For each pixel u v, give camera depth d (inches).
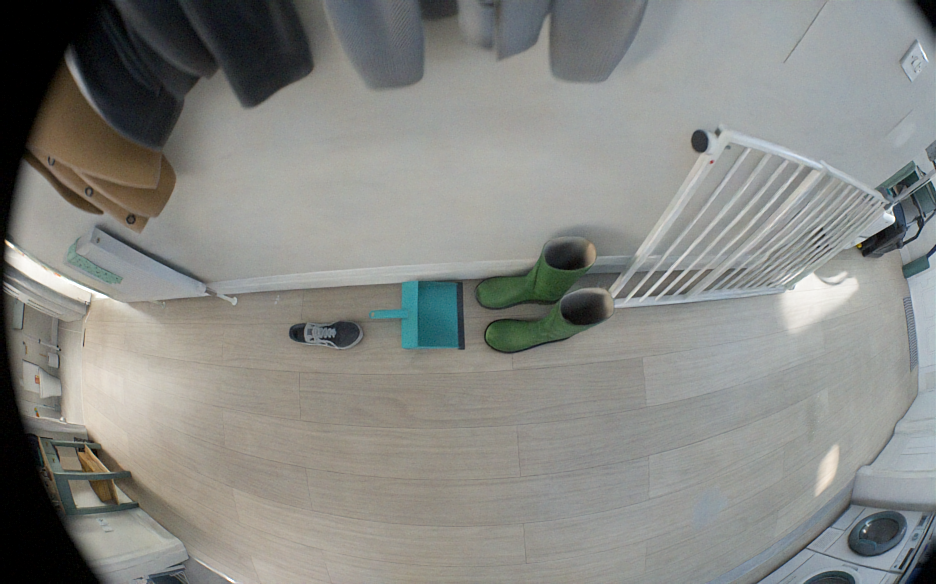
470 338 39.51
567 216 27.59
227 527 27.35
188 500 27.10
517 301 39.60
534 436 36.38
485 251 34.44
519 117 15.71
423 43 8.00
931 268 34.44
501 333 37.69
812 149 14.93
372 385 37.18
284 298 39.67
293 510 30.78
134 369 32.59
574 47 8.37
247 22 5.70
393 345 38.78
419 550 30.94
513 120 15.93
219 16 4.29
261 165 15.69
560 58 9.03
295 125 13.43
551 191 23.46
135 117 4.78
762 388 38.57
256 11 5.60
